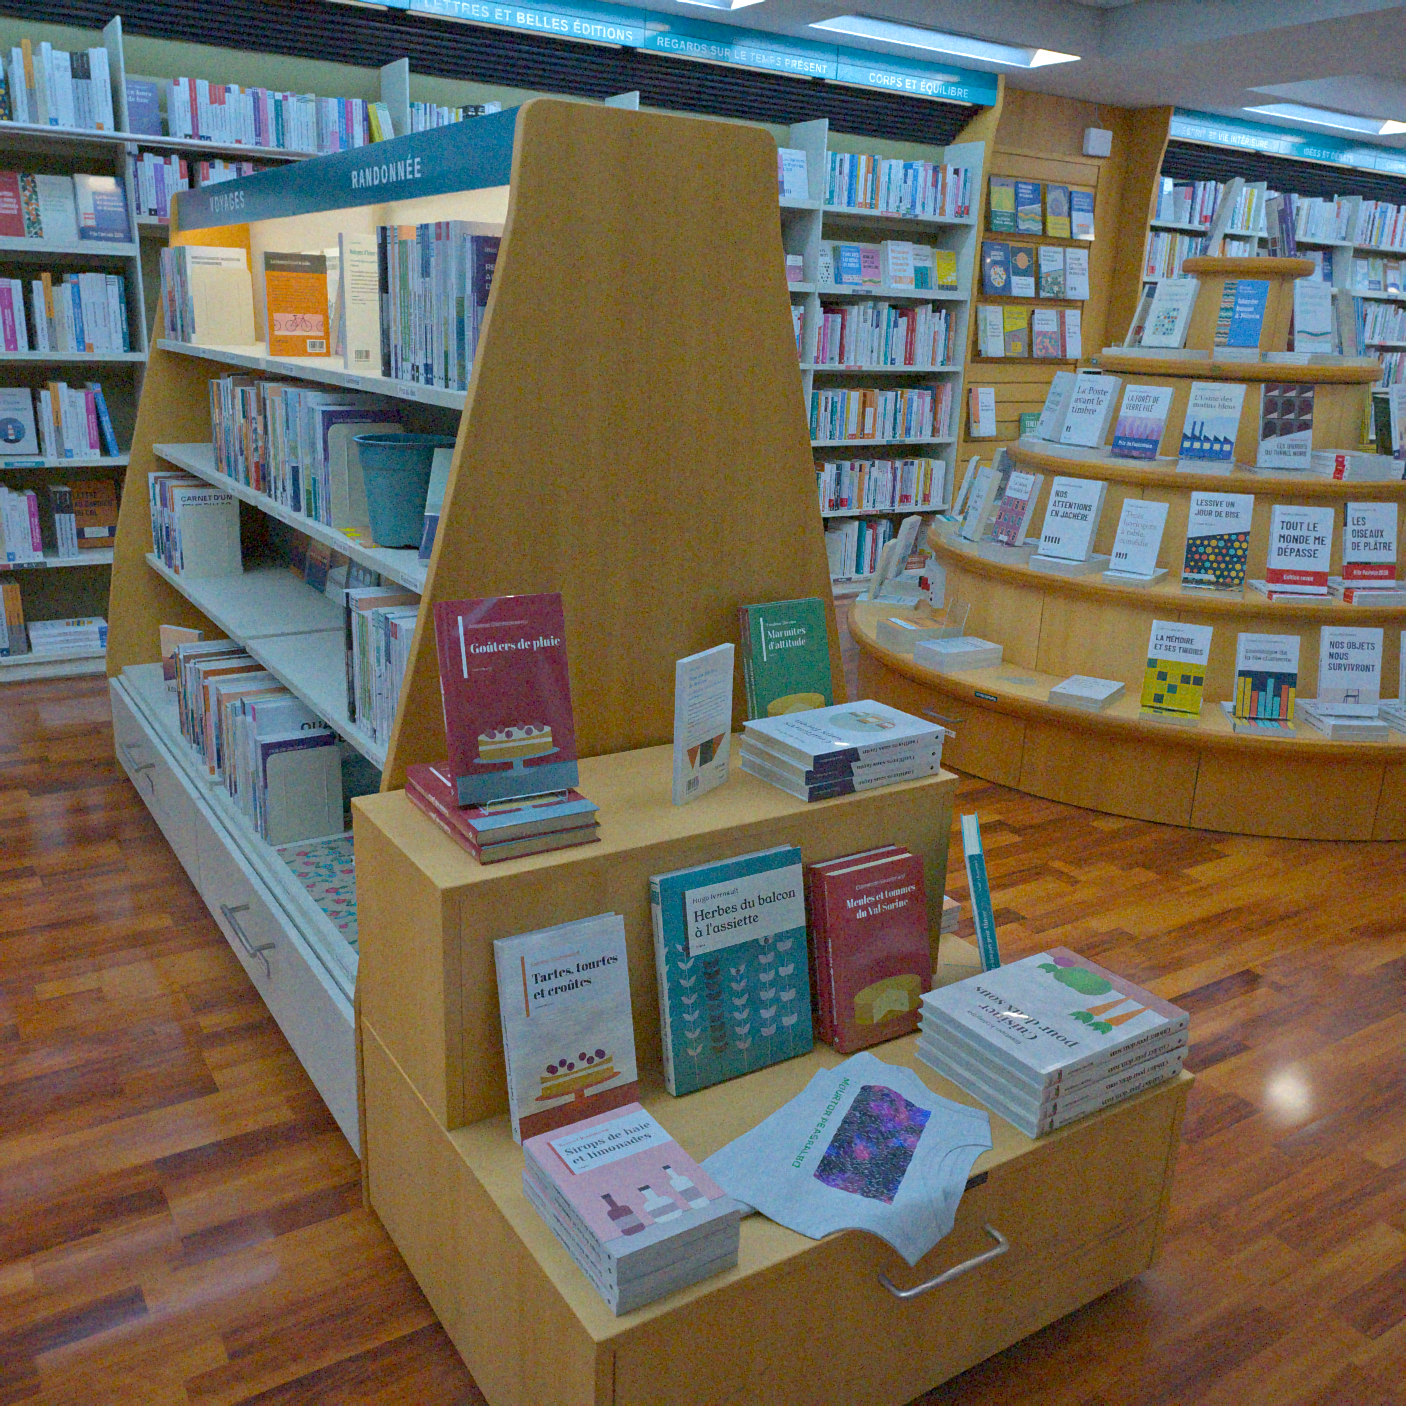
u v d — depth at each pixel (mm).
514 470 1641
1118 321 6652
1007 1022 1586
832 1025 1670
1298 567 3363
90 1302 1639
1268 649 3236
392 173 1924
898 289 5717
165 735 2883
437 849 1480
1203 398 3574
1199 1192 1931
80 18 3982
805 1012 1653
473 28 4470
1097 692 3390
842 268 5581
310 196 2259
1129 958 2644
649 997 1590
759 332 1788
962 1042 1592
